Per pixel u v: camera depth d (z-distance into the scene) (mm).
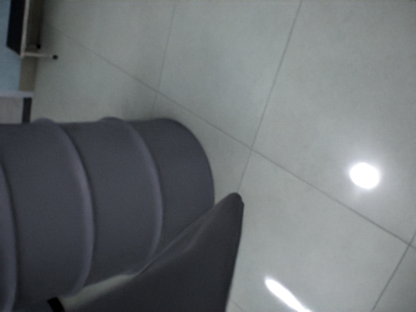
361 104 1158
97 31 2124
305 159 1303
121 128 1493
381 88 1113
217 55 1534
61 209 1167
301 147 1310
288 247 1384
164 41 1747
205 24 1564
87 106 2277
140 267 1522
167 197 1445
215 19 1524
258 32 1389
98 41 2126
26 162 1152
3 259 1056
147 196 1383
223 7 1491
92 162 1284
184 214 1515
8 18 2463
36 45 2617
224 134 1546
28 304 1238
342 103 1198
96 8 2111
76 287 1316
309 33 1253
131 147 1420
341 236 1241
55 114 2575
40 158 1186
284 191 1373
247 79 1441
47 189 1153
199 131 1645
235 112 1496
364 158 1166
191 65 1641
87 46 2212
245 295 1550
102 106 2163
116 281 2233
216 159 1590
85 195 1217
